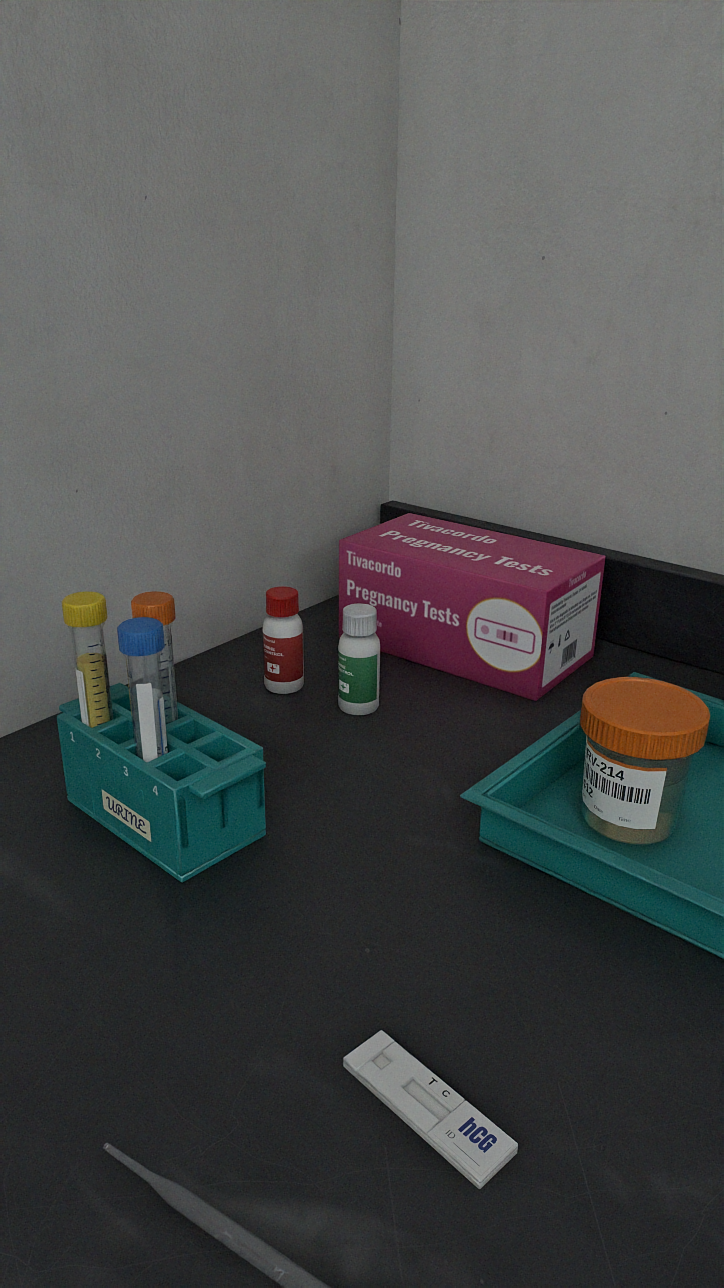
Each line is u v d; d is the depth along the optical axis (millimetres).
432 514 821
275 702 645
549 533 780
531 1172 327
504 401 768
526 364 746
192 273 633
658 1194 321
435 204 753
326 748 590
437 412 813
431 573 670
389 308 804
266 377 712
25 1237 304
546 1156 333
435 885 469
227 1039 379
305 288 720
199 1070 365
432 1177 325
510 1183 324
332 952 425
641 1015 393
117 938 431
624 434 713
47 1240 303
